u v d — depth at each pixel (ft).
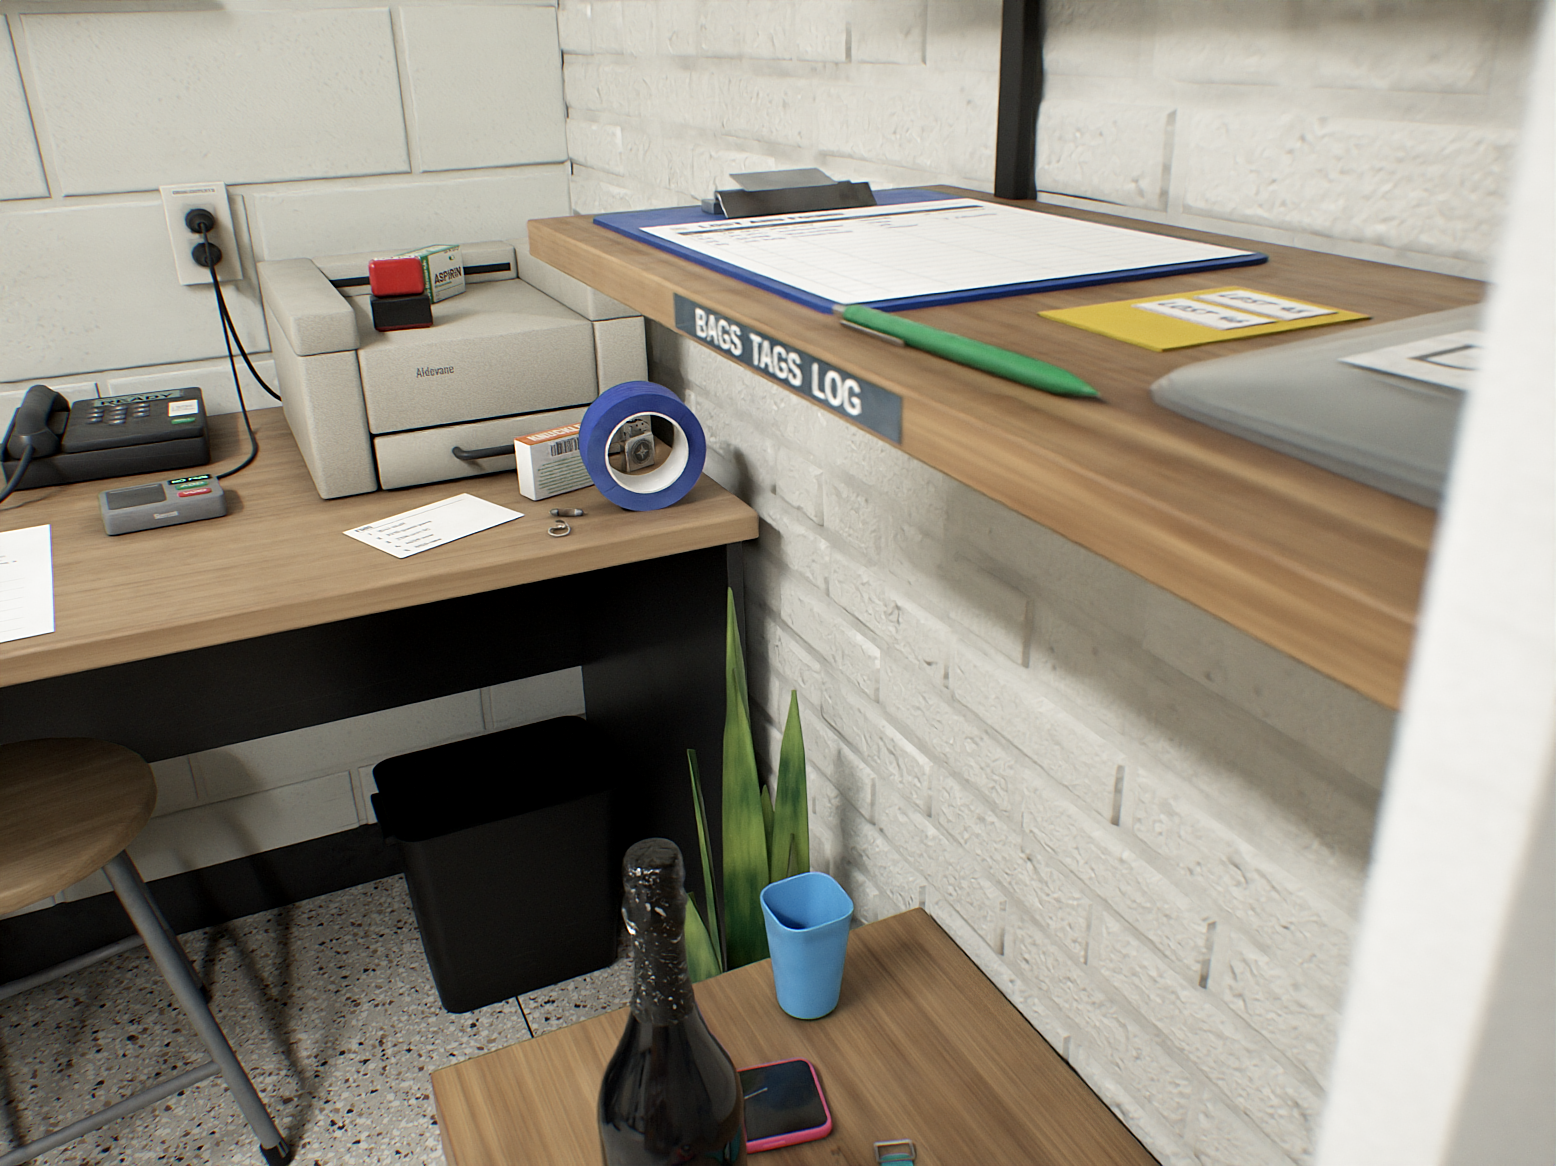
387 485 4.278
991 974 3.463
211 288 5.088
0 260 4.748
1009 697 3.105
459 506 4.159
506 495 4.256
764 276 1.862
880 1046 3.212
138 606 3.497
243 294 5.147
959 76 2.832
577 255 2.272
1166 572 1.003
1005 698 3.123
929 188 2.847
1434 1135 0.525
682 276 1.931
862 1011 3.326
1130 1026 2.933
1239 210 2.161
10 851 4.083
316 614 3.555
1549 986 0.510
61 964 5.080
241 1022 5.471
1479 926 0.485
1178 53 2.213
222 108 4.879
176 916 5.975
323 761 6.023
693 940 3.878
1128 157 2.371
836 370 1.445
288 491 4.345
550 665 6.319
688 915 3.826
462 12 5.118
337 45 4.970
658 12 4.325
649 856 2.216
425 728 6.189
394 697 6.021
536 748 5.820
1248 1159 2.616
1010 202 2.604
